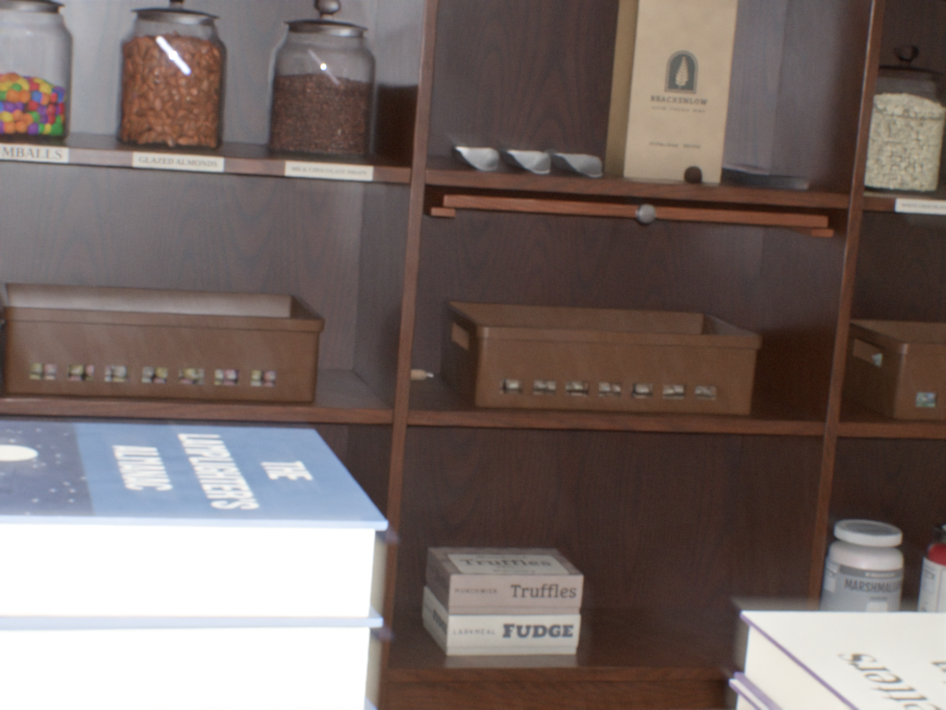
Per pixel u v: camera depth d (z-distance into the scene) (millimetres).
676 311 3190
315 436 751
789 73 3179
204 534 622
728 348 2977
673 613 3295
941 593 3239
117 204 2987
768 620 836
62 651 621
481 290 3152
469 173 2801
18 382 2724
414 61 2785
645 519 3292
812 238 3074
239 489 659
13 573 609
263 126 3021
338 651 647
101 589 617
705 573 3336
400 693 2930
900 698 748
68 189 2965
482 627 2986
